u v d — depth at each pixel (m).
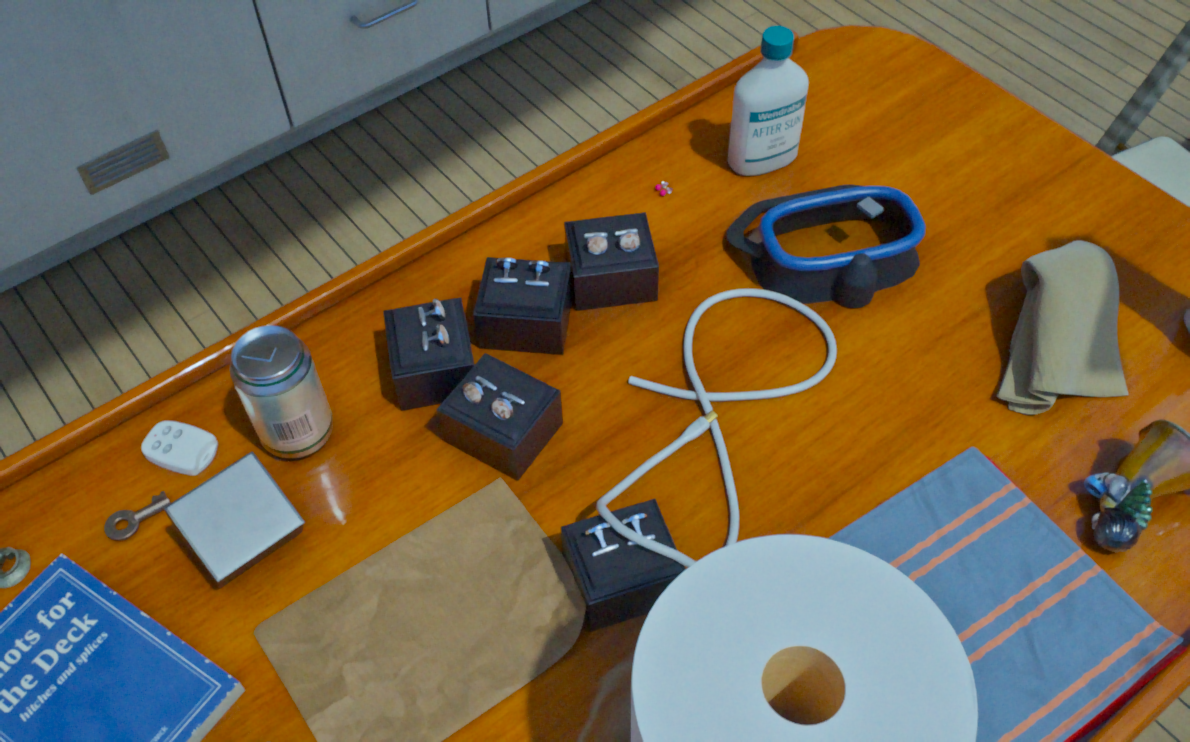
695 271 1.140
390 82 2.311
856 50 1.334
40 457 1.009
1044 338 1.017
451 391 1.040
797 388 1.045
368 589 0.943
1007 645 0.901
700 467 1.006
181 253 2.180
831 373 1.062
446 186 2.270
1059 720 0.865
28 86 1.823
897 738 0.658
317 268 2.150
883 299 1.113
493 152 2.324
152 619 0.915
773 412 1.038
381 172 2.297
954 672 0.680
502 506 0.986
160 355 2.037
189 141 2.080
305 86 2.163
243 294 2.116
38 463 1.012
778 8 2.577
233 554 0.906
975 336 1.084
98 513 0.993
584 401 1.050
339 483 1.005
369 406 1.053
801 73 1.141
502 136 2.351
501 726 0.874
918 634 0.694
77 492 1.006
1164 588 0.928
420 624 0.924
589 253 1.079
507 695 0.887
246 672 0.905
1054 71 2.429
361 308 1.122
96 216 2.059
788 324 1.098
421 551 0.962
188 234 2.209
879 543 0.956
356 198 2.256
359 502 0.993
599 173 1.224
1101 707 0.868
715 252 1.154
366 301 1.127
